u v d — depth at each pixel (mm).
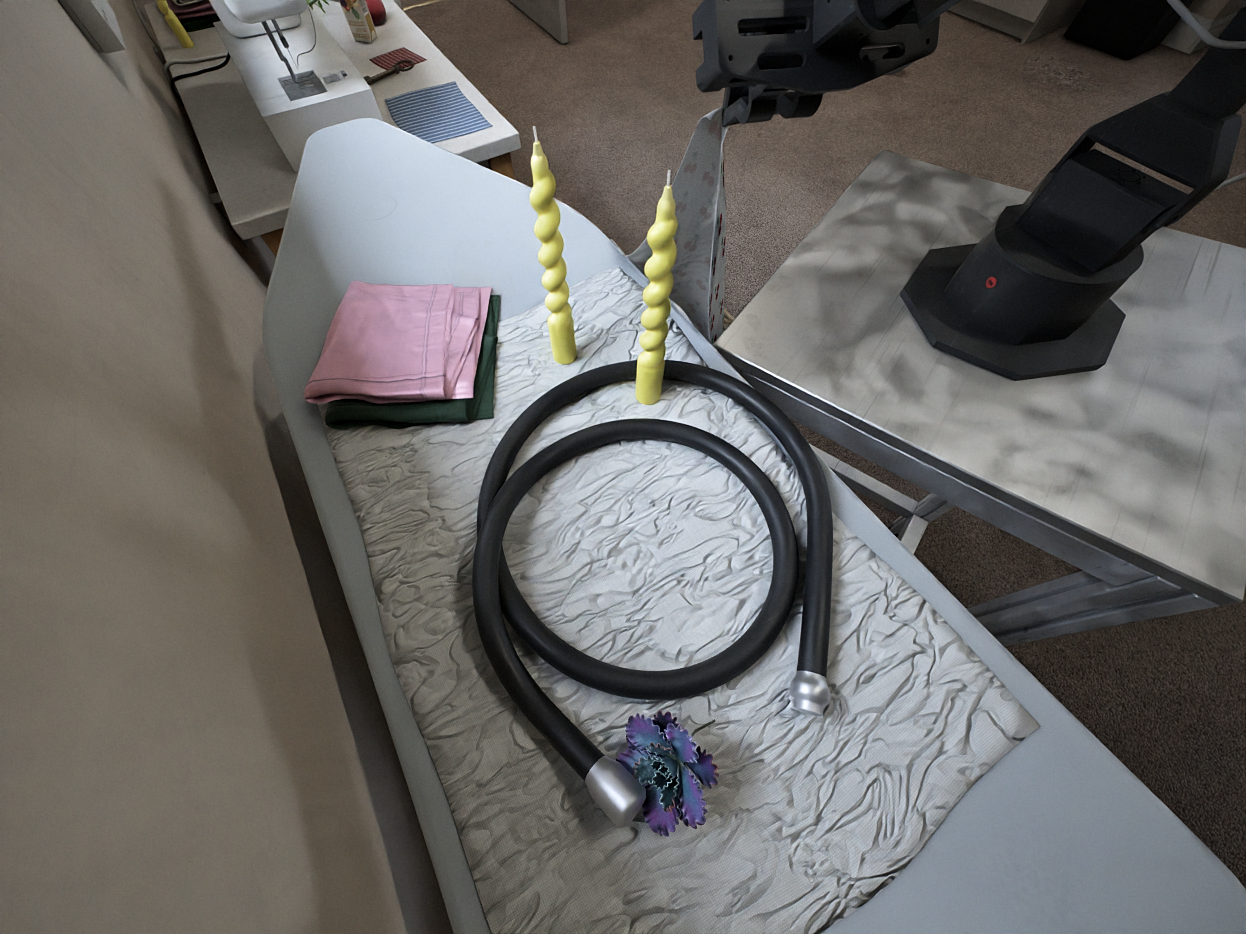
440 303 466
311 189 588
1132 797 279
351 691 404
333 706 365
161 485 307
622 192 2045
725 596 337
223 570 322
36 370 264
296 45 871
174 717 230
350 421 410
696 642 322
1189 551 411
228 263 734
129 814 191
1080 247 458
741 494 374
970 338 519
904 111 2276
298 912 243
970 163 2063
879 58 303
